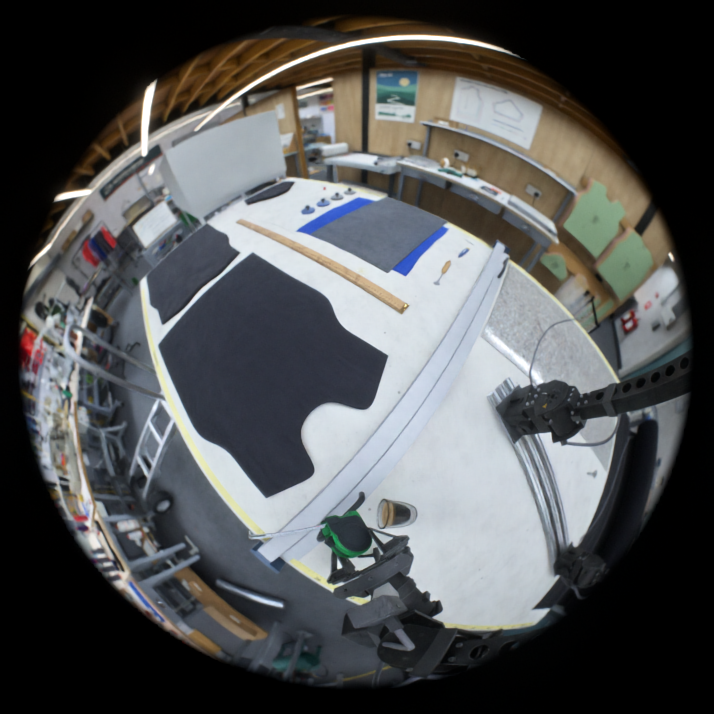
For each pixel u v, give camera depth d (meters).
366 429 0.388
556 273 1.215
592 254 0.739
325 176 3.115
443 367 0.400
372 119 1.192
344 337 0.465
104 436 0.748
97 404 0.836
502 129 0.595
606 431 0.302
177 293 0.562
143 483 0.855
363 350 0.451
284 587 0.657
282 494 0.327
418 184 1.709
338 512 0.289
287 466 0.346
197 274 0.597
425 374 0.394
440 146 1.148
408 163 1.190
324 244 0.632
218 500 0.941
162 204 0.926
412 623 0.063
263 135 0.781
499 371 0.434
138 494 0.638
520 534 0.240
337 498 0.297
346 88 0.846
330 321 0.484
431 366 0.401
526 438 0.338
